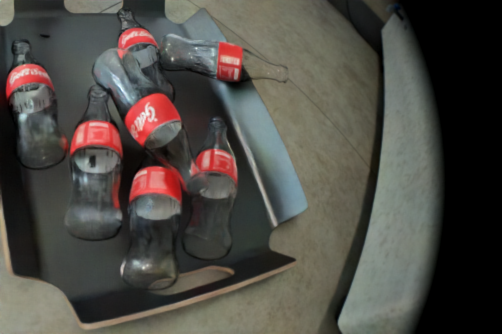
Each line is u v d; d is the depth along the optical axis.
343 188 0.411
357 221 0.388
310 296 0.335
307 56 0.543
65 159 0.380
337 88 0.517
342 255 0.362
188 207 0.368
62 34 0.467
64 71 0.435
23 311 0.315
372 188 0.420
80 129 0.351
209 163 0.341
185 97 0.436
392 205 0.257
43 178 0.369
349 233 0.378
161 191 0.315
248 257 0.342
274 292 0.336
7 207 0.310
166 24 0.503
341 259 0.359
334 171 0.422
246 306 0.328
